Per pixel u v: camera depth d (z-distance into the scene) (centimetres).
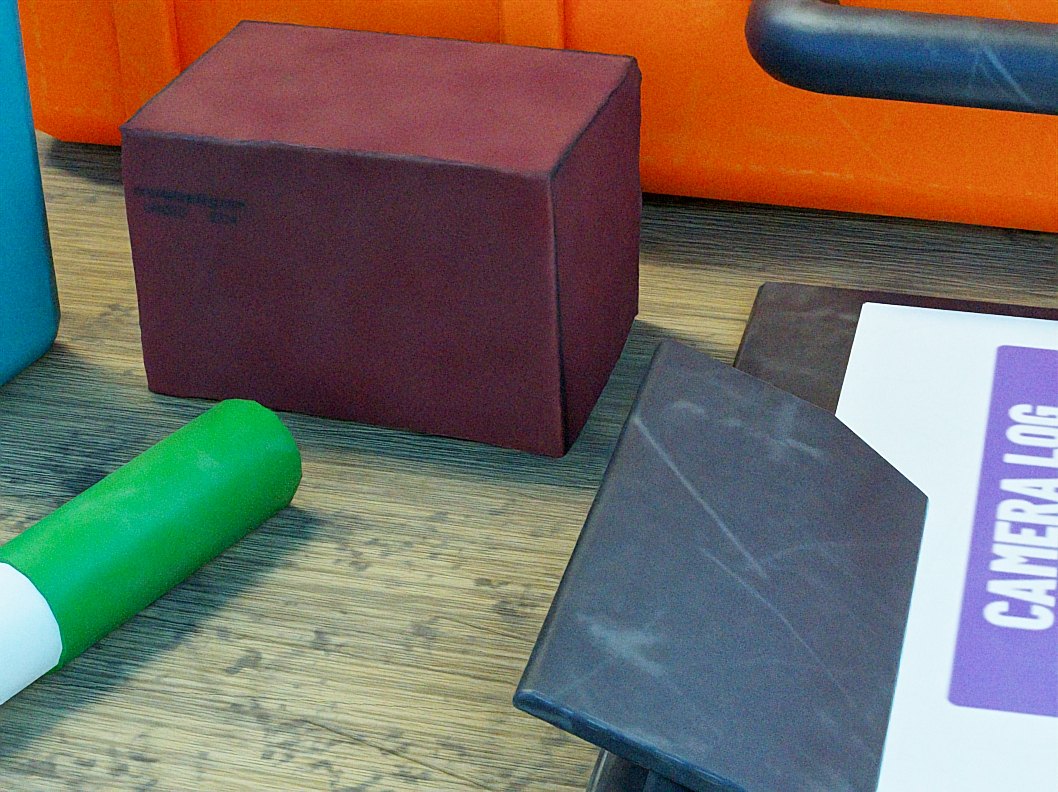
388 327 35.9
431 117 35.5
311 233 35.5
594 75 36.8
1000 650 30.6
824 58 37.9
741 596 29.2
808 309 39.6
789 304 39.8
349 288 35.8
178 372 37.6
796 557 30.3
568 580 28.3
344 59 37.7
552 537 34.3
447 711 30.7
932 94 37.8
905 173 41.6
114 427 37.4
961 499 33.9
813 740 27.9
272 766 29.7
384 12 42.6
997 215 41.8
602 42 41.8
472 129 35.1
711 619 28.6
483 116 35.5
